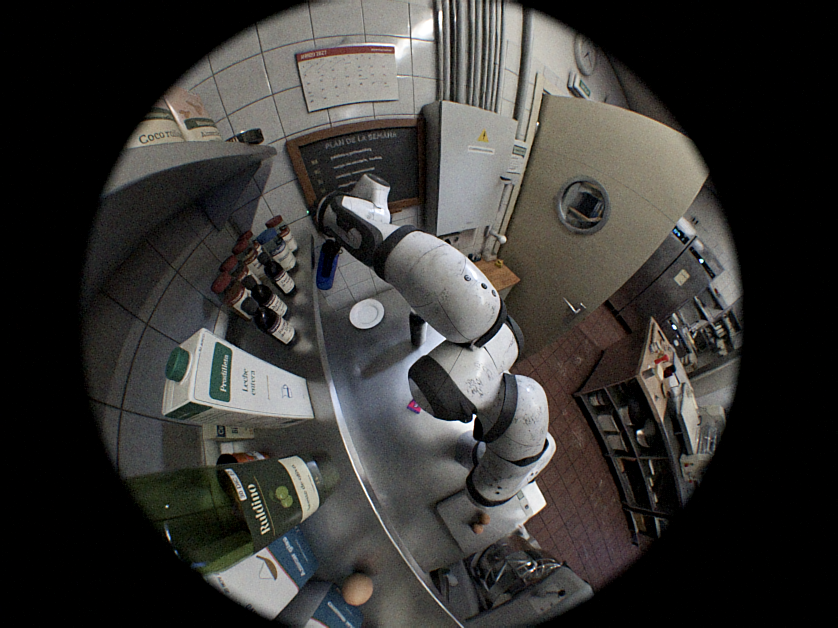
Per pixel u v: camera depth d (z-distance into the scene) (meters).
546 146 0.446
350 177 0.456
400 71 0.189
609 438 0.771
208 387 0.071
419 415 0.631
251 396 0.116
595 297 0.585
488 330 0.192
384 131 0.359
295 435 0.194
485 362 0.201
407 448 0.558
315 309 0.333
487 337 0.194
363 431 0.599
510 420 0.155
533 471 0.213
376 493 0.451
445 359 0.209
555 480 0.837
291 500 0.075
